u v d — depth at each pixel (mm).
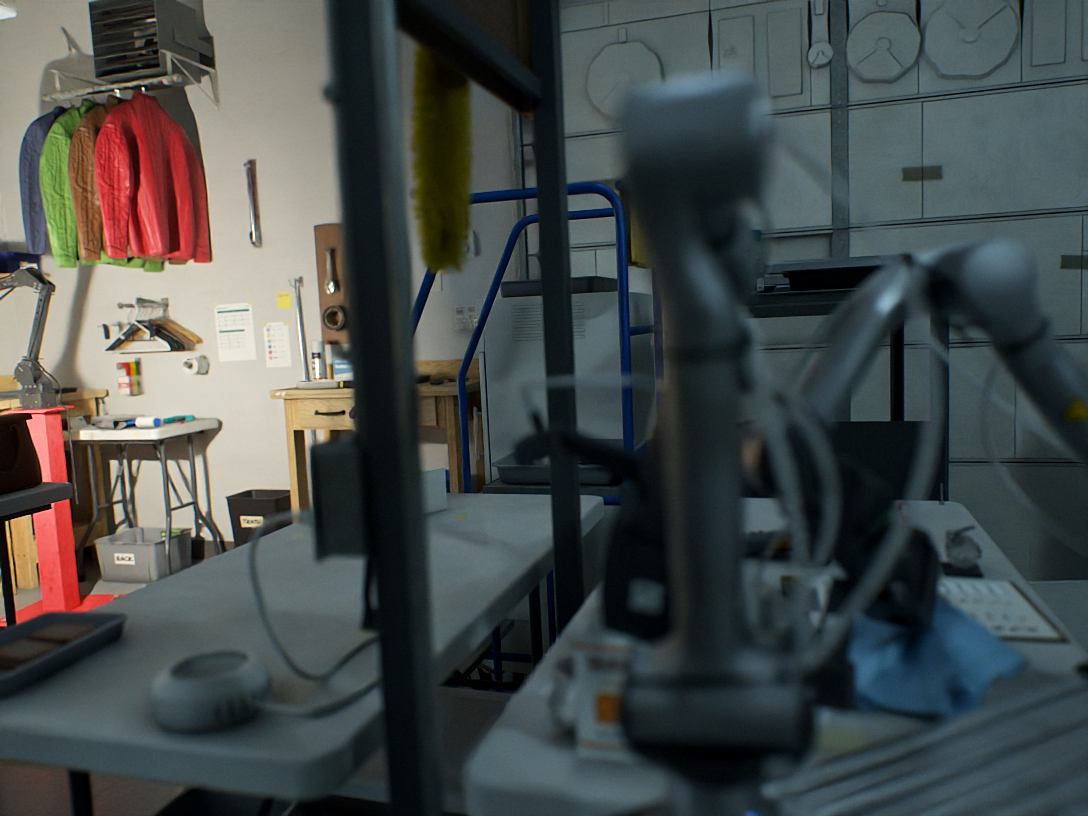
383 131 722
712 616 517
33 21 4368
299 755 819
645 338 2814
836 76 3252
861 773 667
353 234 782
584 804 729
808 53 3257
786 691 526
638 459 730
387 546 808
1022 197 3117
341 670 1019
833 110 3266
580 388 2541
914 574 810
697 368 467
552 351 1363
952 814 617
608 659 770
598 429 2539
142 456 4472
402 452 753
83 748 889
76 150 3630
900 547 773
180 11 3887
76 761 894
